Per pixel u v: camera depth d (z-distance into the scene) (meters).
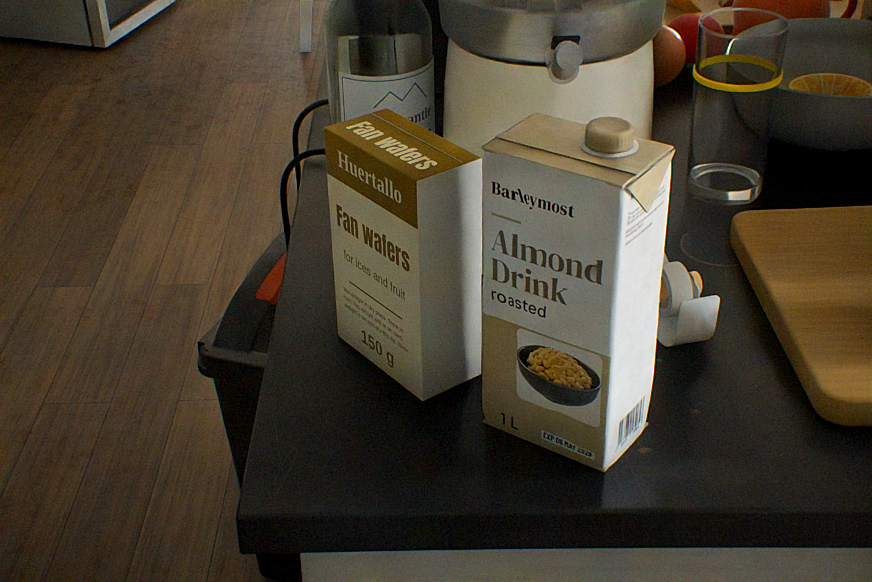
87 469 2.224
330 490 0.750
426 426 0.801
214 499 2.147
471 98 0.910
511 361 0.761
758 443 0.781
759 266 0.920
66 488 2.183
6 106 3.609
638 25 0.872
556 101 0.882
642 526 0.736
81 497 2.161
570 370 0.736
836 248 0.940
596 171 0.674
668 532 0.739
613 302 0.697
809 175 1.092
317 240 1.012
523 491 0.746
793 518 0.733
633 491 0.745
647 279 0.722
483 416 0.809
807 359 0.820
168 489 2.172
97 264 2.837
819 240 0.951
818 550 0.776
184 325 2.614
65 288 2.751
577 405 0.746
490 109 0.900
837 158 1.119
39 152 3.346
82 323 2.629
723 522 0.735
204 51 3.966
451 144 0.782
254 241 2.915
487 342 0.767
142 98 3.650
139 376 2.461
